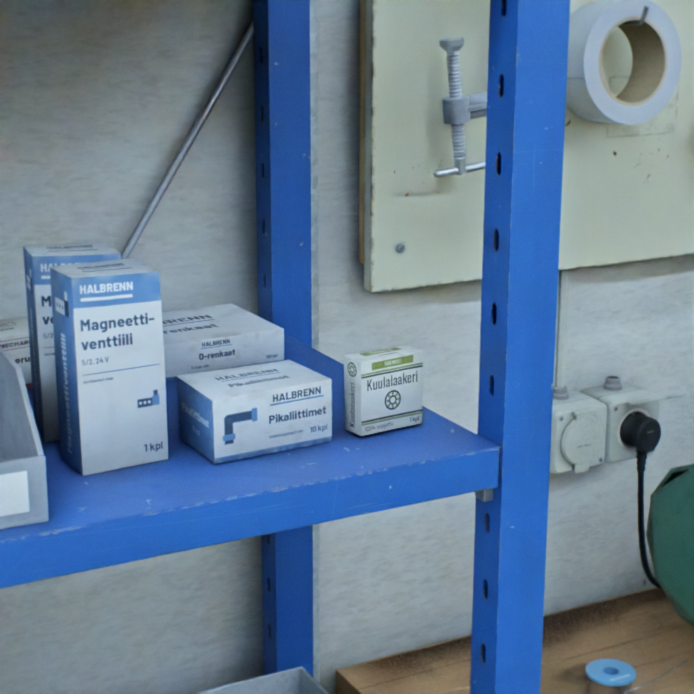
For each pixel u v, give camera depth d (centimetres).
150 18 115.9
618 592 158.0
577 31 125.6
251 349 109.6
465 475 91.2
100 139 116.3
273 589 130.5
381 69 122.1
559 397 143.4
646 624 149.4
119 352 85.8
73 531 78.6
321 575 137.7
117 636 128.4
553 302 91.0
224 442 88.3
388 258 127.1
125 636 128.8
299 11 117.2
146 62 116.7
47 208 115.6
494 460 92.0
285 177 120.3
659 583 138.1
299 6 117.1
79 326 84.0
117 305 85.0
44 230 115.9
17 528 78.3
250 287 126.4
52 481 85.5
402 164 125.4
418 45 123.3
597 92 125.4
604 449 143.7
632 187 138.8
